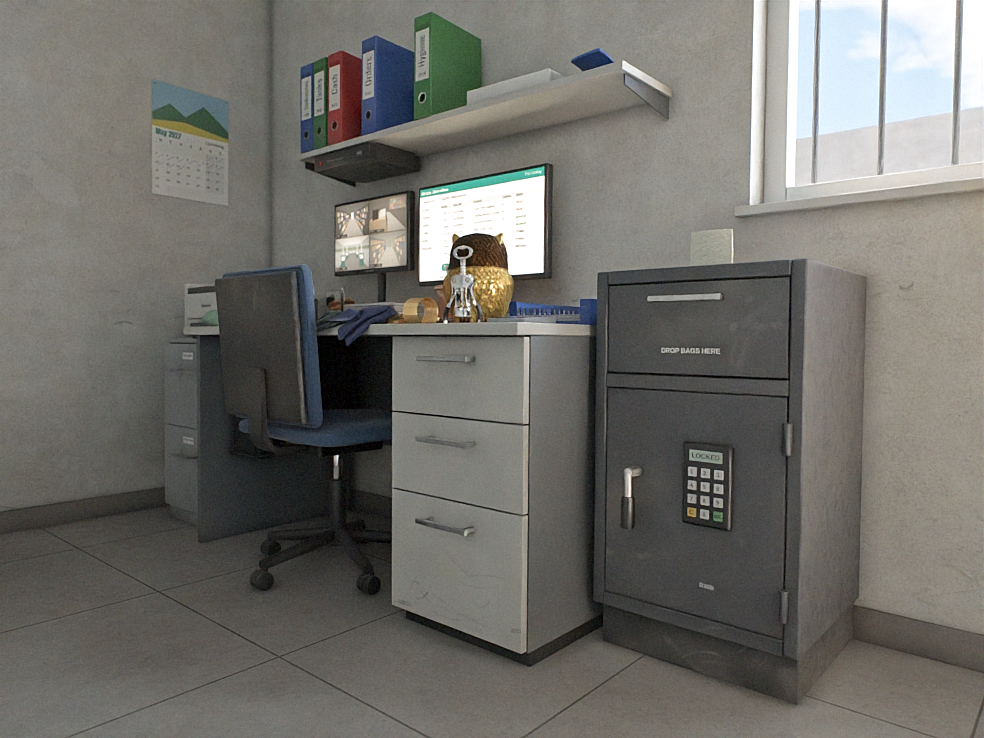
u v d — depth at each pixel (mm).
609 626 1632
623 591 1573
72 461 2665
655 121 1983
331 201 2972
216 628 1698
